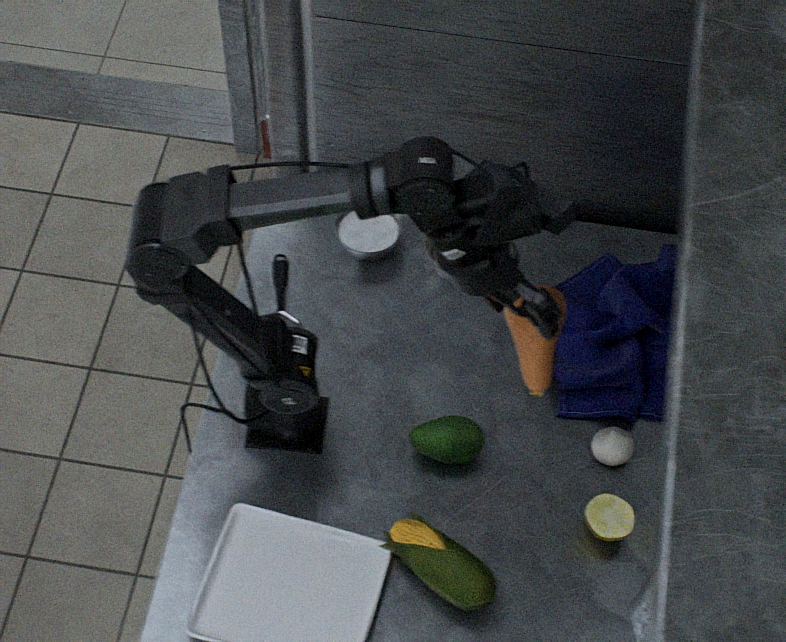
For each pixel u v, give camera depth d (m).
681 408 0.775
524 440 1.754
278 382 1.595
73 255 2.939
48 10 3.321
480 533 1.685
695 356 0.794
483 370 1.808
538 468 1.733
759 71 0.913
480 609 1.632
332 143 1.927
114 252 2.945
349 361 1.812
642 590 1.581
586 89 1.764
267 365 1.591
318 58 1.797
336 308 1.856
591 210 1.954
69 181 3.045
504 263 1.447
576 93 1.772
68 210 3.002
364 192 1.353
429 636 1.614
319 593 1.631
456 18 1.702
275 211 1.378
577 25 1.679
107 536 2.596
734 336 0.802
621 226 1.971
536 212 1.404
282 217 1.385
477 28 1.709
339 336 1.832
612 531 1.650
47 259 2.932
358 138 1.910
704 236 0.840
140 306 2.873
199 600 1.617
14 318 2.851
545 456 1.743
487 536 1.683
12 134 3.113
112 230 2.976
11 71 3.212
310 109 1.896
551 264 1.901
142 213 1.423
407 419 1.767
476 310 1.858
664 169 1.861
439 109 1.837
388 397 1.784
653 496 1.716
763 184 0.862
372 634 1.614
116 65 3.231
